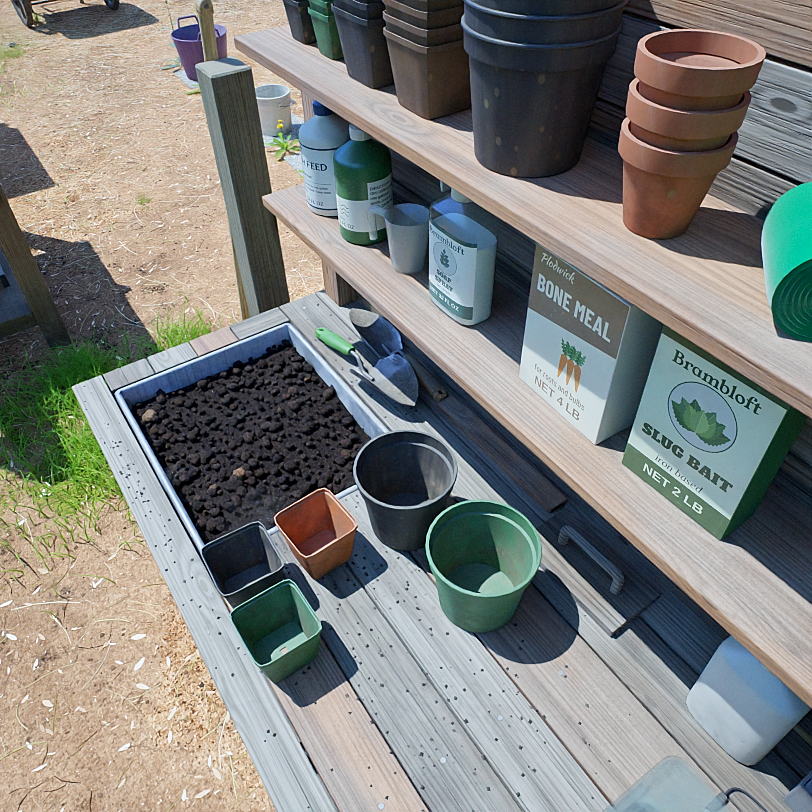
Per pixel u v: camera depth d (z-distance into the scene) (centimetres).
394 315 104.4
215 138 148.8
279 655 99.8
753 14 61.1
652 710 93.5
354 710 94.2
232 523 123.1
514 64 65.9
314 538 114.1
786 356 53.5
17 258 259.8
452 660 99.0
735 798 85.7
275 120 428.6
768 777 87.3
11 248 256.5
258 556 109.9
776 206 58.5
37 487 229.3
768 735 81.4
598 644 100.3
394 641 101.2
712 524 74.4
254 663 99.2
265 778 88.4
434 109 85.7
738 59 58.8
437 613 104.3
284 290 176.4
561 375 85.1
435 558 101.3
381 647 100.6
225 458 134.1
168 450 135.6
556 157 73.5
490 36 65.7
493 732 91.8
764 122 64.2
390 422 133.0
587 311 76.1
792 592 70.2
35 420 254.5
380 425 132.5
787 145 63.3
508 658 99.0
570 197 72.0
